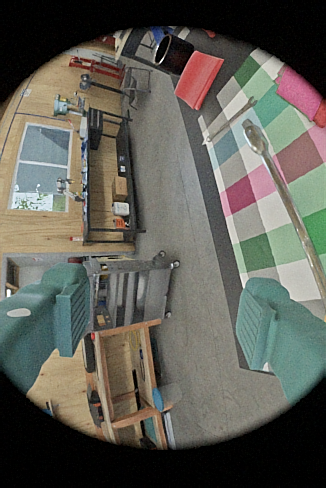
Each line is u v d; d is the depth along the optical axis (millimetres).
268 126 322
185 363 2009
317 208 254
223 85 416
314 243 260
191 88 518
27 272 4789
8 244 2481
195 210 1911
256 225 349
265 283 116
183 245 2089
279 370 82
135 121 3570
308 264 267
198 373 1807
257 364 95
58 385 2209
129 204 3085
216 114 440
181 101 578
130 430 2386
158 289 2079
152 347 2679
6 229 2523
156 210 2691
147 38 3235
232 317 396
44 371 2192
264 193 334
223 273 422
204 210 1792
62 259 4645
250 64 339
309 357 62
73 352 95
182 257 2103
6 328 60
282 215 304
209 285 1717
